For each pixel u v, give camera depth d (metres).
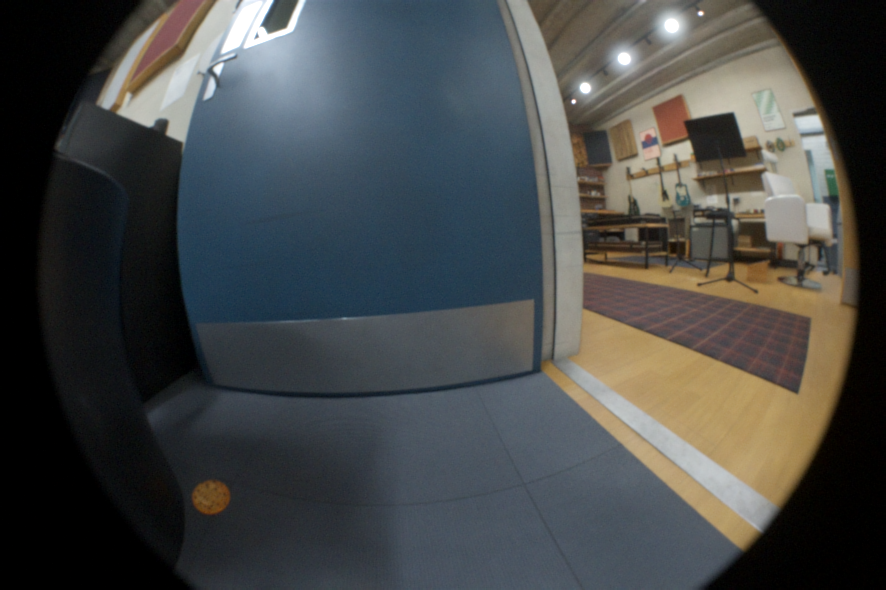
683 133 2.516
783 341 0.276
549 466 0.313
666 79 2.279
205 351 0.489
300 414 0.476
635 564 0.076
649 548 0.090
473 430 0.441
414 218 0.546
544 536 0.180
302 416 0.469
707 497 0.106
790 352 0.210
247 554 0.090
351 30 0.456
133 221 0.337
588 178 4.846
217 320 0.492
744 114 1.204
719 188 2.176
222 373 0.504
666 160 3.147
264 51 0.417
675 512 0.122
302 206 0.506
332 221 0.520
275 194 0.491
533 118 0.622
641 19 1.228
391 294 0.556
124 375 0.110
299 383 0.543
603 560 0.108
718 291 1.018
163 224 0.489
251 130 0.456
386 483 0.305
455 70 0.517
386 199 0.533
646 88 2.773
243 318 0.506
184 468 0.183
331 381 0.554
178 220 0.440
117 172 0.222
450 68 0.515
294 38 0.429
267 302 0.514
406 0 0.460
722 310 0.724
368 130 0.508
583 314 1.091
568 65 2.627
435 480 0.314
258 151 0.469
